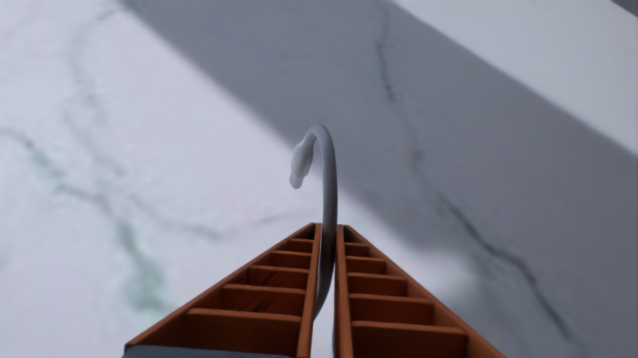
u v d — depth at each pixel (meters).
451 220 0.415
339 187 0.417
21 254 0.325
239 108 0.459
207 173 0.400
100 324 0.304
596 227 0.442
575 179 0.482
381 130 0.476
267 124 0.452
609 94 0.601
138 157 0.398
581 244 0.425
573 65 0.632
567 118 0.549
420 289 0.116
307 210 0.394
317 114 0.474
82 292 0.315
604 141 0.533
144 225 0.357
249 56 0.516
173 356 0.077
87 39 0.485
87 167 0.382
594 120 0.557
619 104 0.590
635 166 0.514
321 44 0.556
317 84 0.506
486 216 0.426
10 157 0.374
